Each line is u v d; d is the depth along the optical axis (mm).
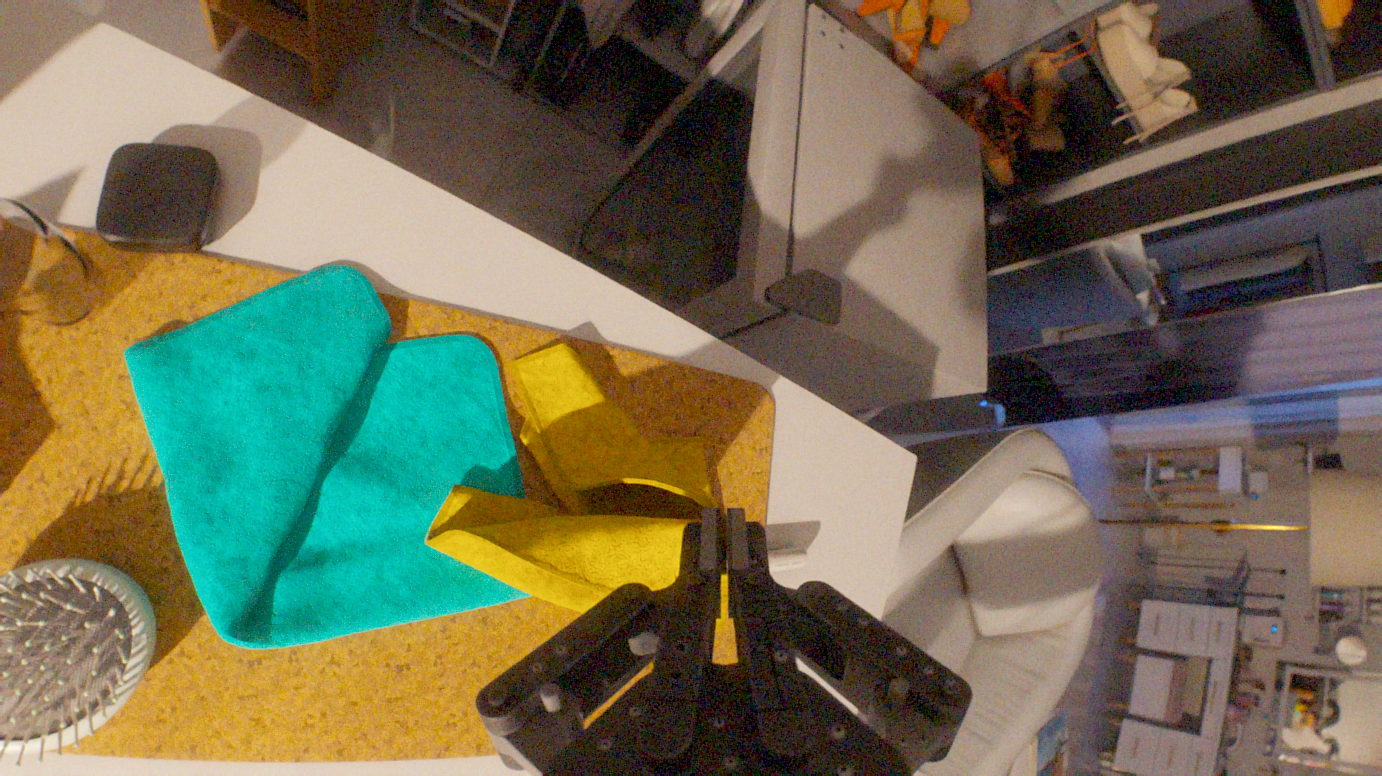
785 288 579
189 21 773
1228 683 2656
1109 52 802
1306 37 596
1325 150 851
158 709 189
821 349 708
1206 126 834
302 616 222
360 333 249
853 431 469
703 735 118
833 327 632
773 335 671
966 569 1477
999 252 1568
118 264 186
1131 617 3488
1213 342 1429
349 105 997
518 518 290
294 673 230
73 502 173
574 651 137
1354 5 610
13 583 141
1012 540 1363
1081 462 2967
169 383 195
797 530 428
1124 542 3394
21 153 152
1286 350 1317
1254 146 1148
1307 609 2713
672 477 265
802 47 632
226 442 209
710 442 383
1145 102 861
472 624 286
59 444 170
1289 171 904
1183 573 3460
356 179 257
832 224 641
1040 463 1313
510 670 130
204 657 205
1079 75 1132
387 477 257
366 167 260
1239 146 1171
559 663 134
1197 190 1091
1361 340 1118
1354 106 906
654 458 337
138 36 714
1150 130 901
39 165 159
